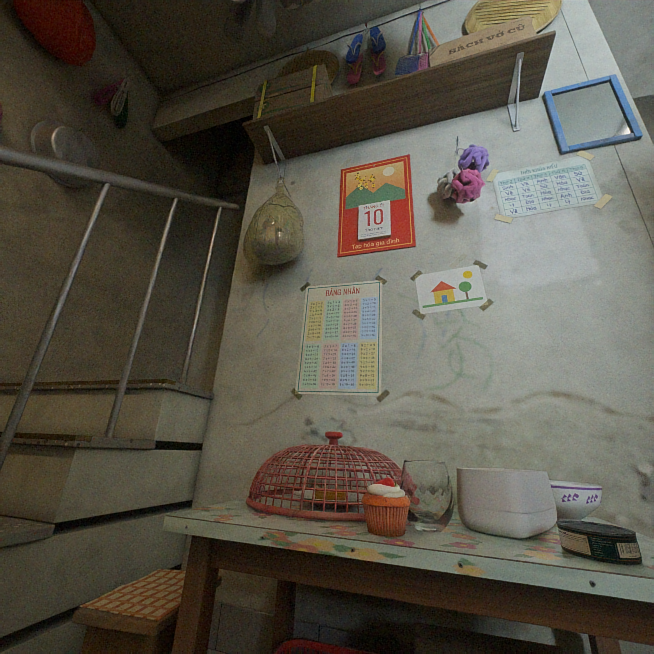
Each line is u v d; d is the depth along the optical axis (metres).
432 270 1.133
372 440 0.986
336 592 0.872
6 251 1.345
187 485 1.075
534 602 0.404
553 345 0.931
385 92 1.274
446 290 1.089
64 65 1.626
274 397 1.139
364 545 0.441
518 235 1.084
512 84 1.222
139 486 0.904
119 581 0.829
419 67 1.498
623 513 0.756
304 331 1.200
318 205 1.413
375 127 1.413
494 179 1.190
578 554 0.416
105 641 0.616
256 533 0.488
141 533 0.899
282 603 0.802
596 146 1.108
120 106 1.845
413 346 1.055
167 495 0.994
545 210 1.086
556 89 1.235
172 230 2.248
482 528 0.515
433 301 1.089
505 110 1.293
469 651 0.553
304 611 0.878
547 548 0.451
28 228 1.426
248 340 1.263
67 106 1.625
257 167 1.638
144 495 0.917
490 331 0.998
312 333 1.186
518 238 1.080
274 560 0.508
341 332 1.152
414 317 1.090
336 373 1.100
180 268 2.296
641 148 1.065
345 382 1.079
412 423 0.969
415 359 1.037
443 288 1.095
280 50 1.964
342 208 1.358
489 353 0.976
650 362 0.847
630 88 2.070
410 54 1.543
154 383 1.018
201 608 0.508
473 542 0.463
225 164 2.930
